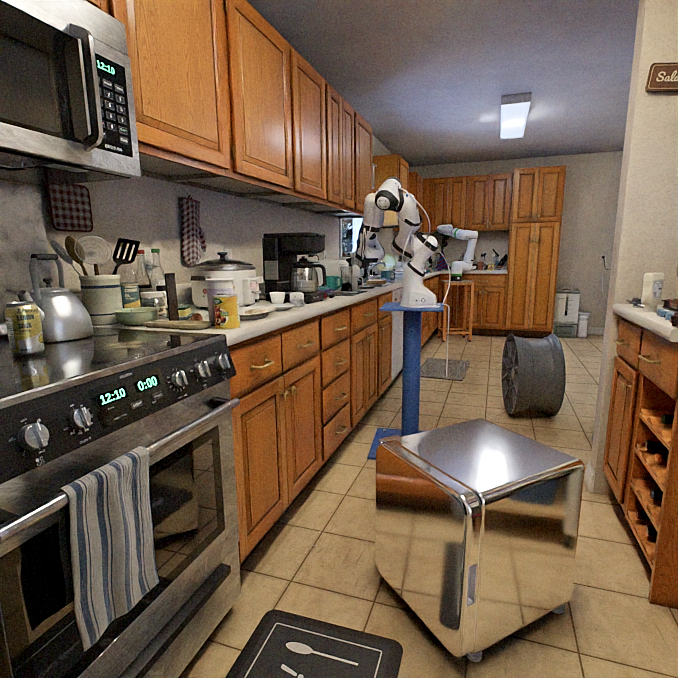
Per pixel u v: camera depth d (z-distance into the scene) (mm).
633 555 1699
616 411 1900
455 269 5802
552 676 1216
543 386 2931
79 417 807
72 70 1059
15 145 943
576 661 1260
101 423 861
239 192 2454
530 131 4846
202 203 2177
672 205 1829
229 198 2391
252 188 2315
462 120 4422
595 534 1828
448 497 1180
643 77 1783
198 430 1182
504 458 1350
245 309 1704
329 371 2178
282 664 1248
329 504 2070
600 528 1868
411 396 2577
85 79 1097
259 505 1574
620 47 2886
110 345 1140
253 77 1952
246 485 1494
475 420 1661
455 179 6241
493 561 1197
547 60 3069
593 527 1875
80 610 785
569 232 6186
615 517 1944
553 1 2351
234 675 1220
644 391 1653
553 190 5607
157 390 1010
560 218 5656
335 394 2281
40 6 989
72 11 1063
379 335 3101
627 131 1896
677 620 1397
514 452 1390
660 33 1740
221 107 1742
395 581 1461
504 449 1412
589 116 4336
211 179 1906
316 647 1301
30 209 1378
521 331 6126
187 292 2078
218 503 1291
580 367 4504
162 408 1011
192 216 2054
